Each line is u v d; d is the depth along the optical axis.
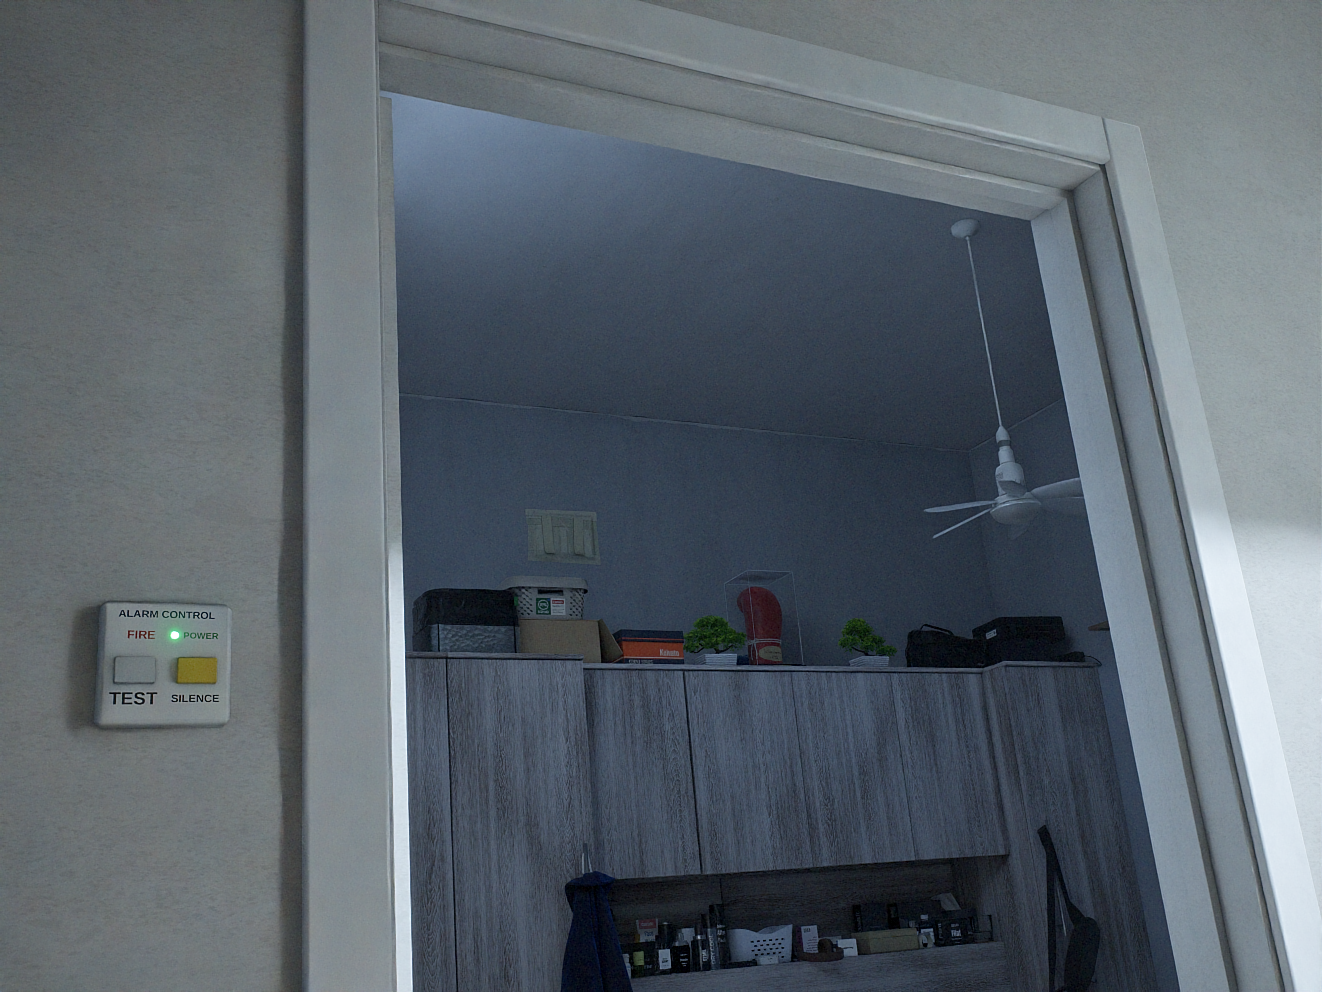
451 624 4.010
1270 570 1.441
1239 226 1.619
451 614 4.023
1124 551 1.450
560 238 3.781
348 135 1.099
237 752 0.917
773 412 5.188
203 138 1.056
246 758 0.919
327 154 1.084
